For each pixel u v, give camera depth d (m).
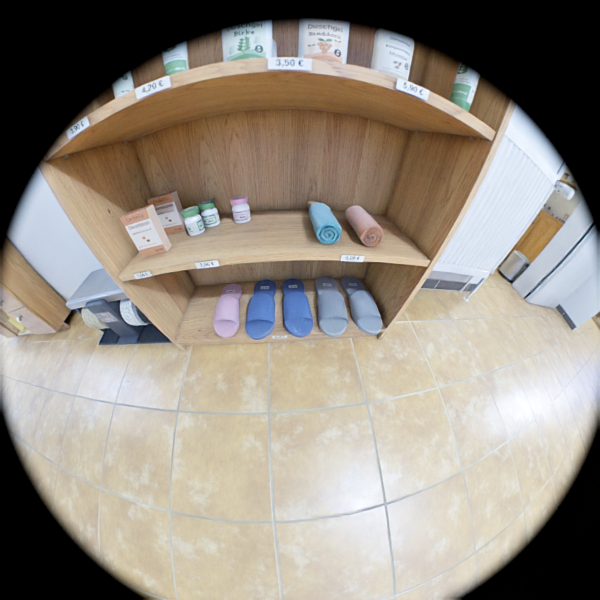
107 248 0.241
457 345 0.644
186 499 0.316
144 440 0.389
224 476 0.371
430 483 0.353
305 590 0.192
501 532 0.194
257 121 0.260
